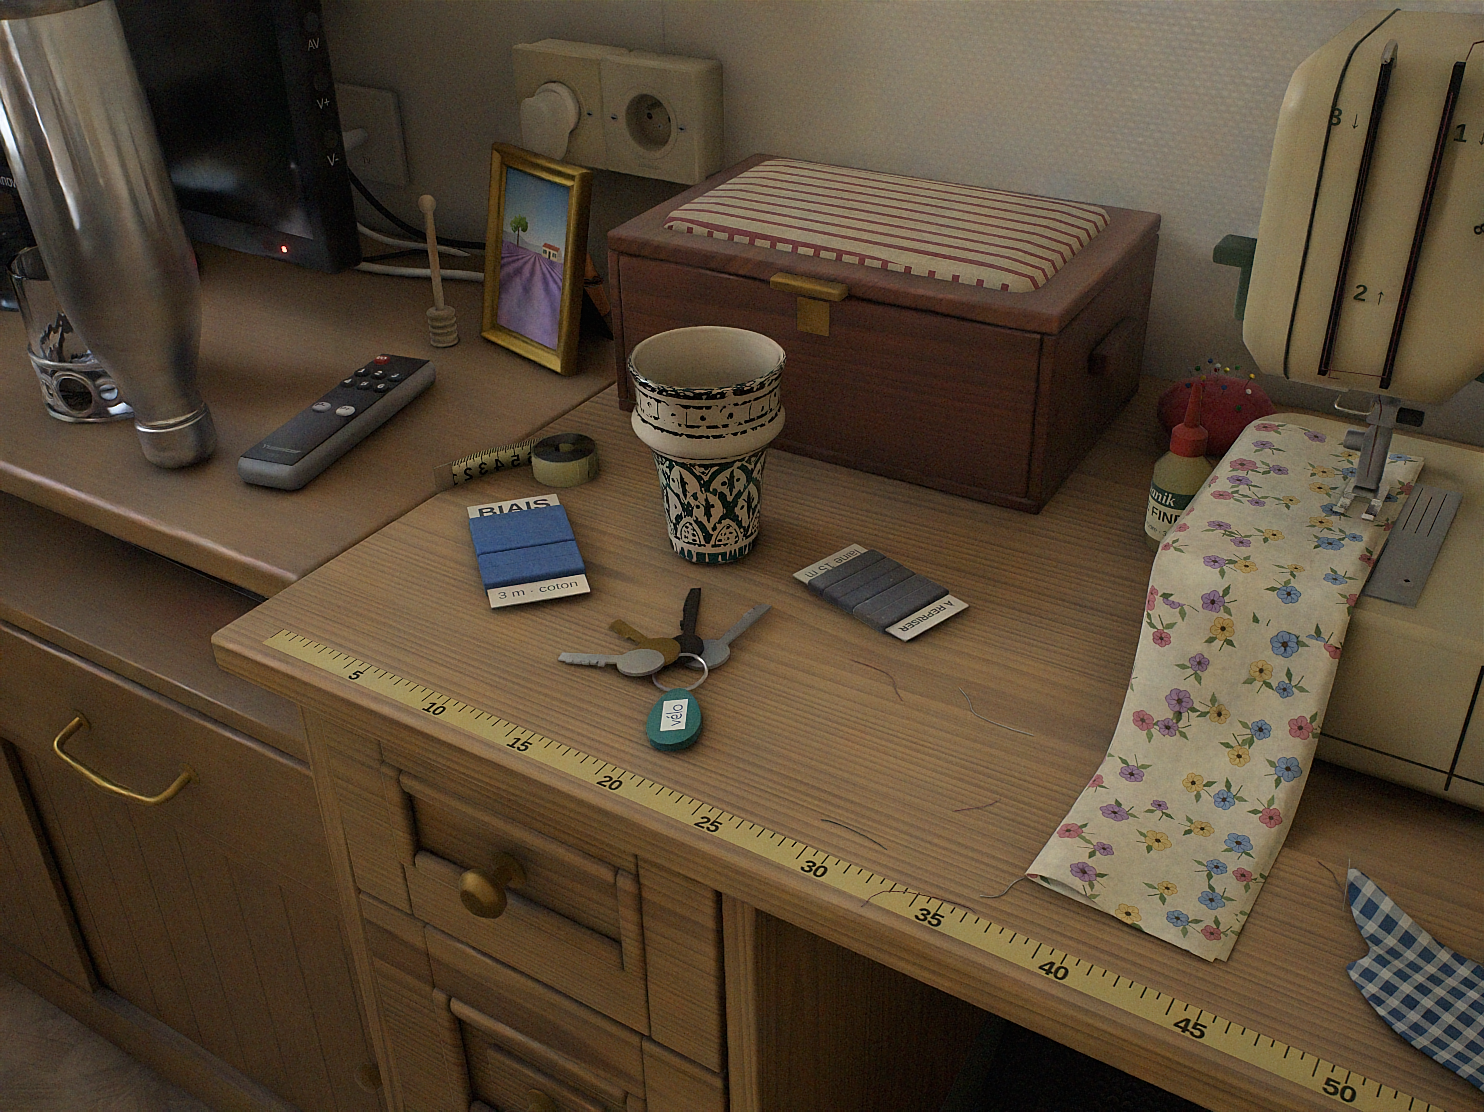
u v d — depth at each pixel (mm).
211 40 973
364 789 766
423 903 788
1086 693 668
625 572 764
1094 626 713
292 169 988
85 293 824
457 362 1043
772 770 627
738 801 611
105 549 1139
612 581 757
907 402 812
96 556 1130
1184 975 526
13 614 1075
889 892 564
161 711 1010
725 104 1056
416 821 766
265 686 715
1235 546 608
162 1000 1313
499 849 735
